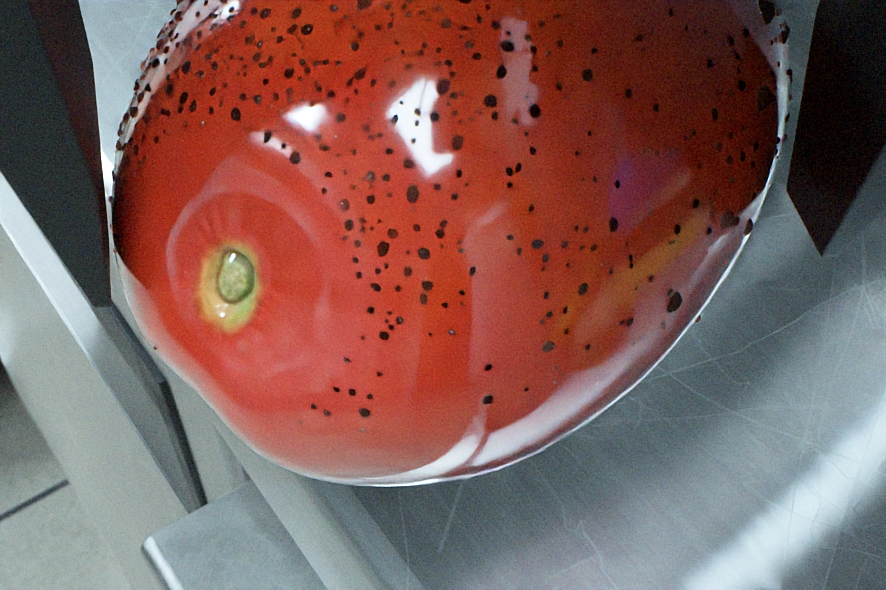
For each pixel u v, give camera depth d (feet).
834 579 0.605
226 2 0.372
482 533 0.648
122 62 0.850
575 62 0.345
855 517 0.618
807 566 0.611
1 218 1.628
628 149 0.357
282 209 0.364
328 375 0.377
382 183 0.347
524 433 0.391
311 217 0.359
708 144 0.378
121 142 0.413
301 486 0.696
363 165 0.348
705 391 0.663
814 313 0.673
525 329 0.363
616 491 0.646
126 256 0.414
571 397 0.388
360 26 0.347
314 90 0.351
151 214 0.396
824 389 0.651
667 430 0.656
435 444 0.386
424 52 0.342
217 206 0.378
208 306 0.396
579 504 0.646
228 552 0.867
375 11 0.346
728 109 0.383
